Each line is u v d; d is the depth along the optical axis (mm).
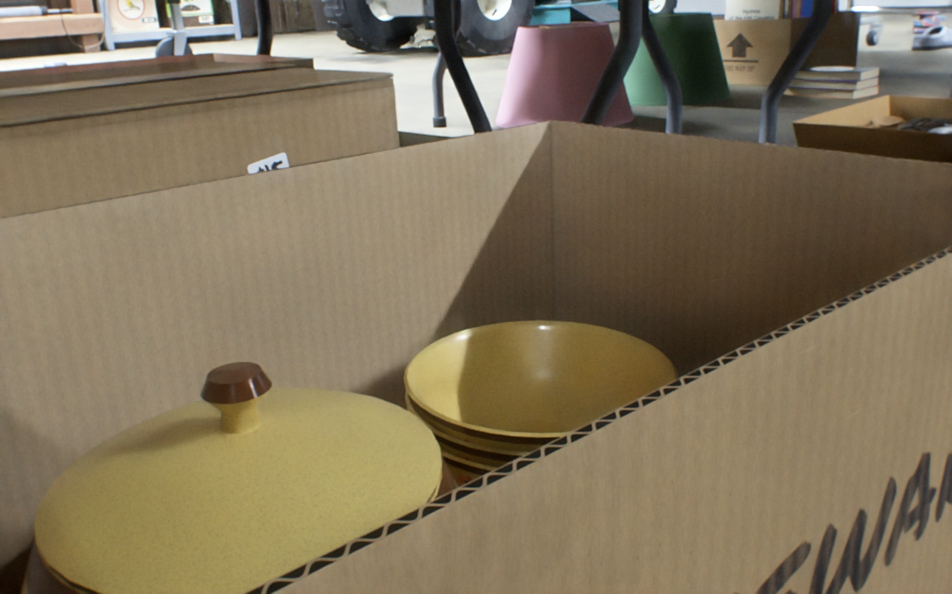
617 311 594
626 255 576
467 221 571
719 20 2361
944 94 2025
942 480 325
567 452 179
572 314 629
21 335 409
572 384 551
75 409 433
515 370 559
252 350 489
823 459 259
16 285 403
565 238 616
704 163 512
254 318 486
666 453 203
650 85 2073
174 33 3290
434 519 158
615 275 588
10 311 403
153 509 274
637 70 2092
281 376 506
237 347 483
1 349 404
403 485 293
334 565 146
